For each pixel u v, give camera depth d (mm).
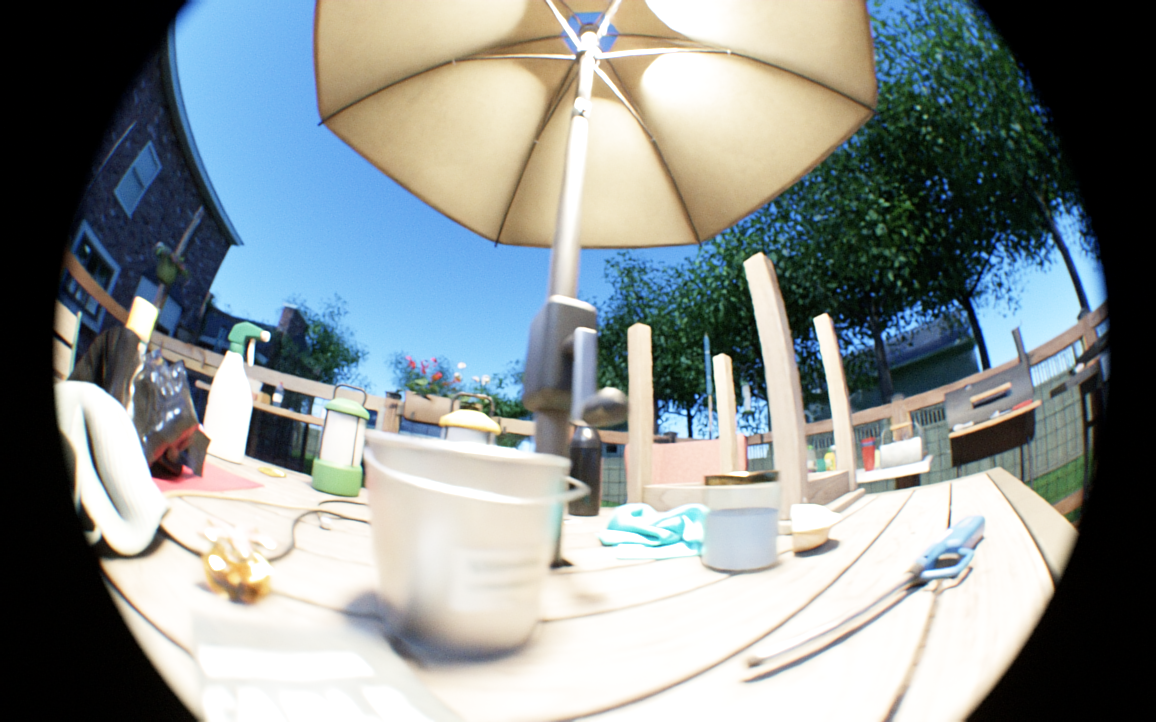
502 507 122
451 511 113
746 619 132
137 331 118
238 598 57
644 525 359
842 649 69
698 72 884
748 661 76
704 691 73
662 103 1057
